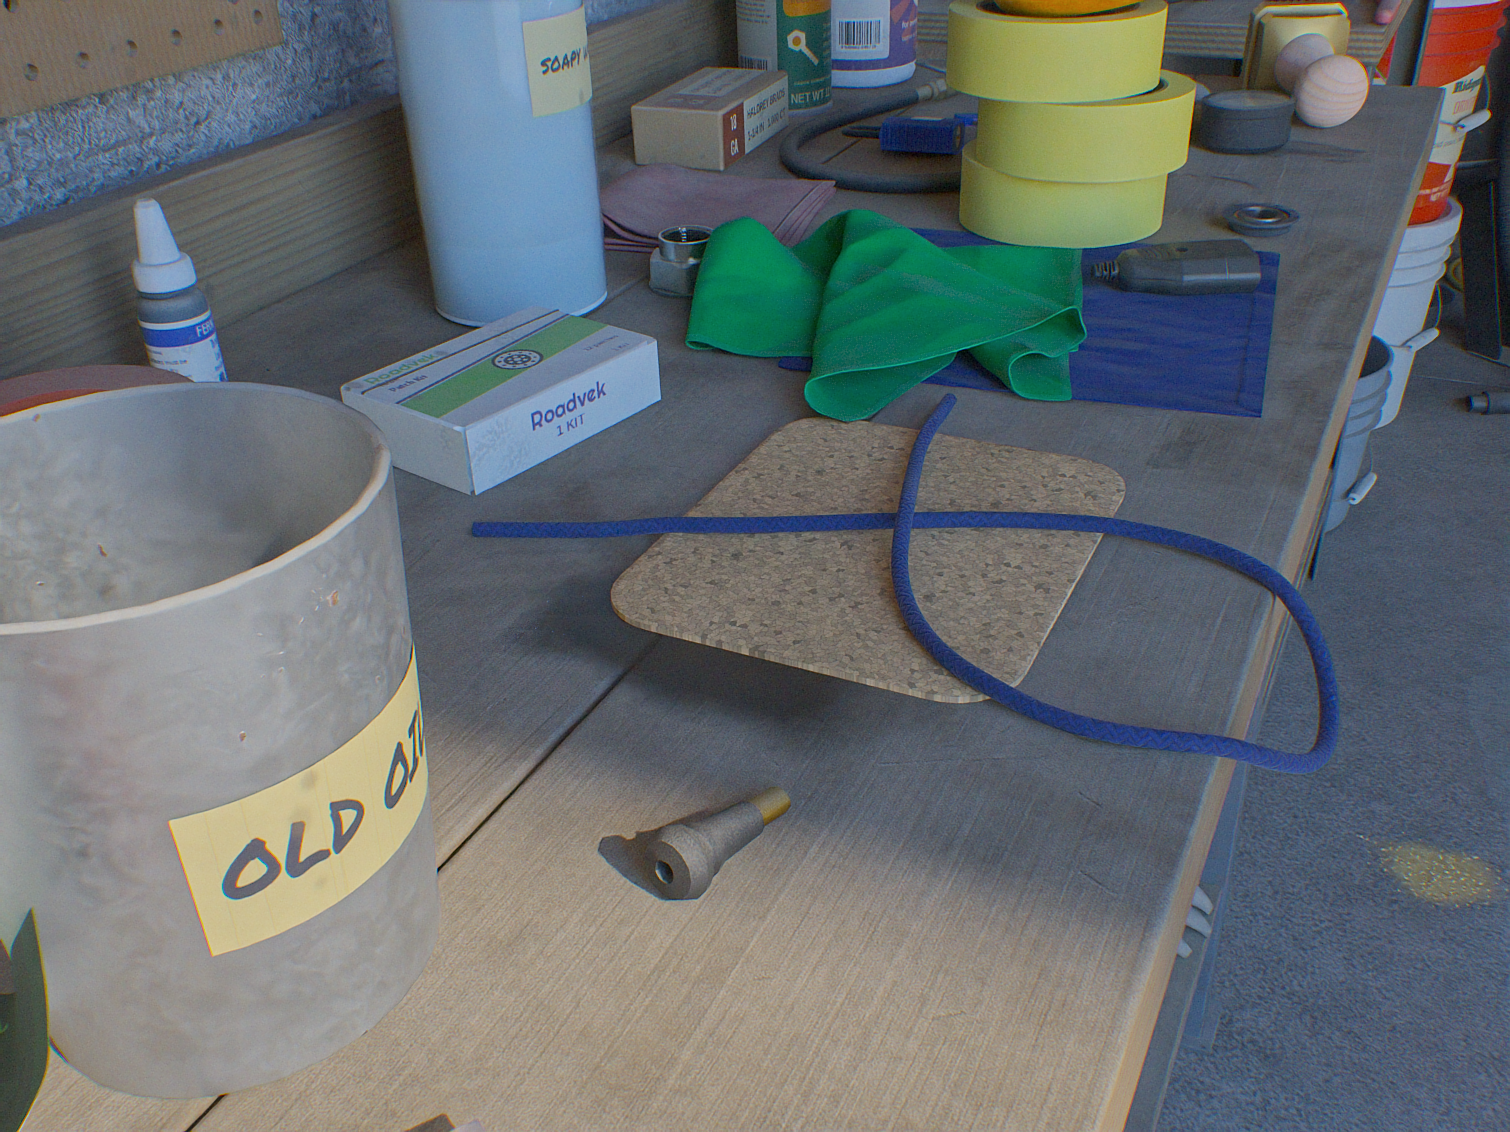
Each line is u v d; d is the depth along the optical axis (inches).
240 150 26.68
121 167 25.80
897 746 15.30
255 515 12.87
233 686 9.81
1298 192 31.69
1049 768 14.91
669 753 15.31
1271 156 34.20
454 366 21.88
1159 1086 43.86
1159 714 15.65
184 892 10.48
